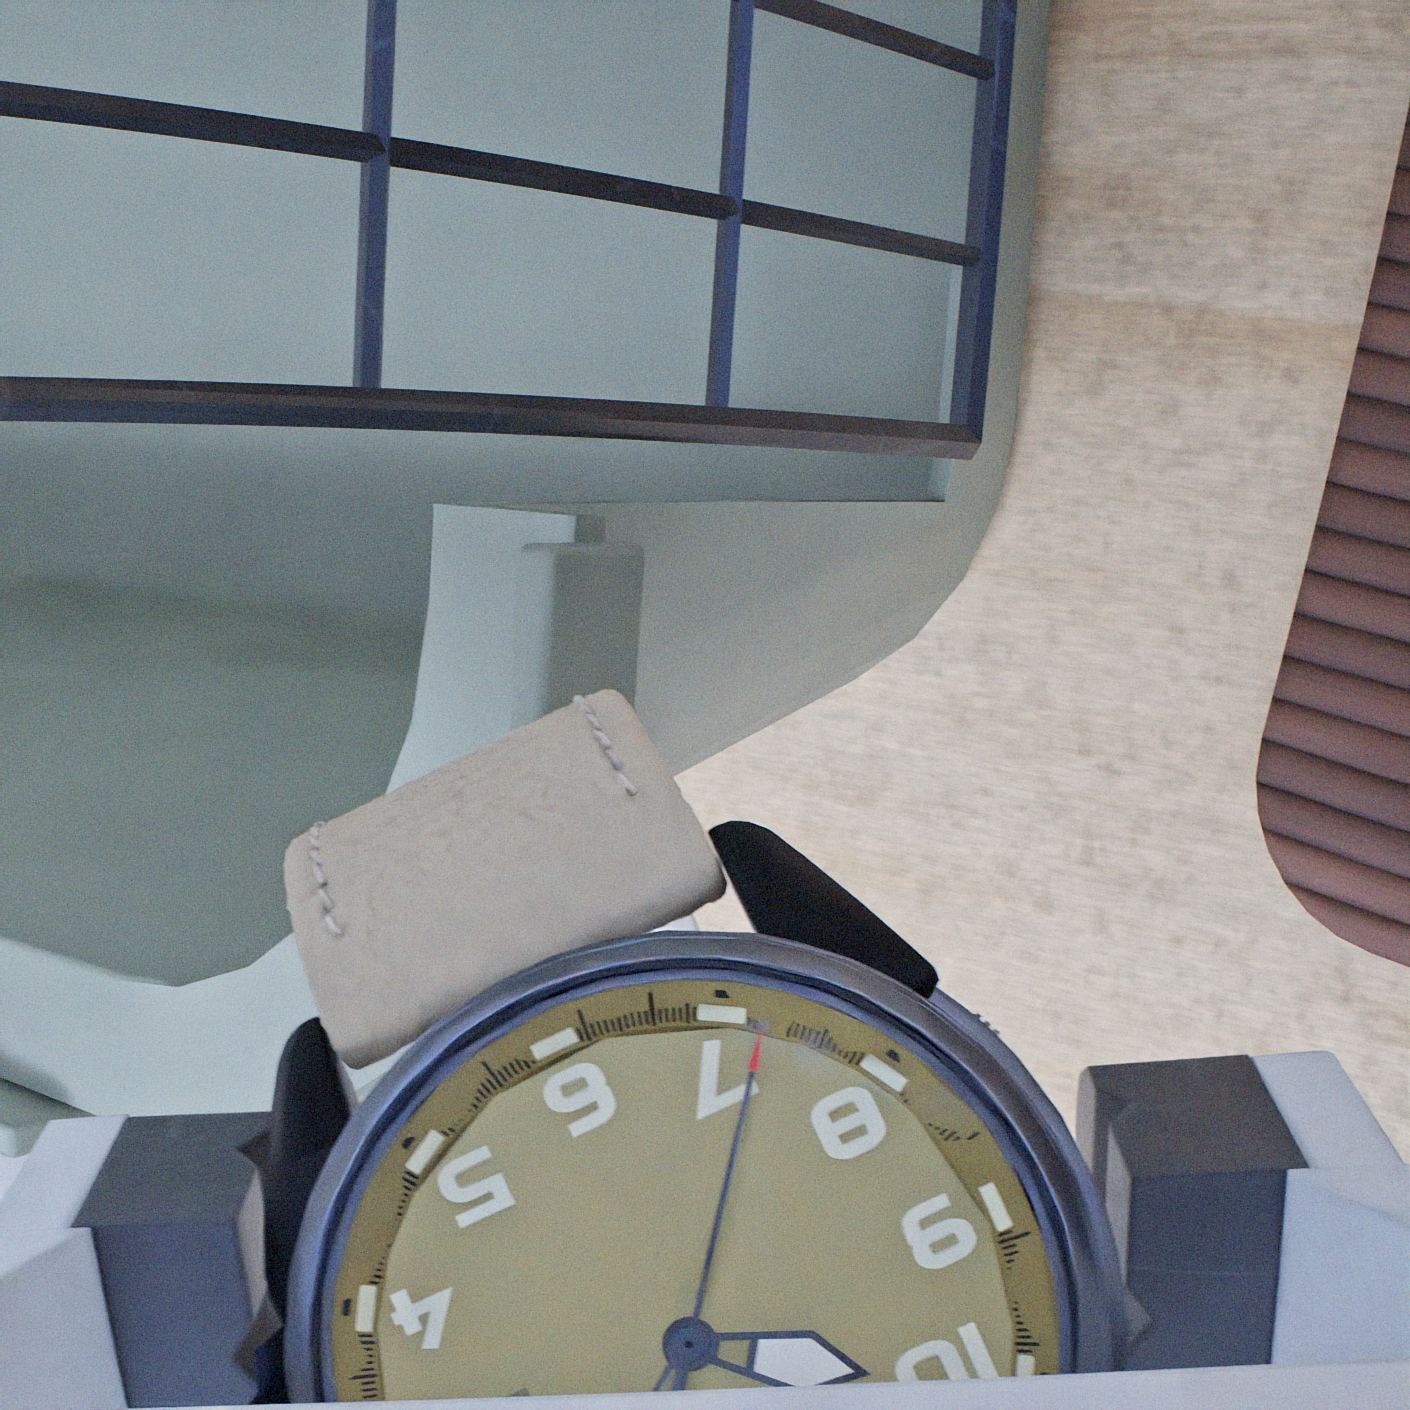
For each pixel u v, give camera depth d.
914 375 0.303
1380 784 0.270
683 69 0.317
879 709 0.325
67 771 0.312
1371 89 0.251
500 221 0.349
